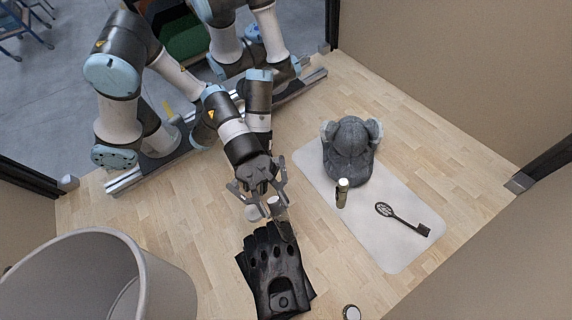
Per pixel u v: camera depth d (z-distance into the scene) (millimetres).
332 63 966
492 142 663
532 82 517
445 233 574
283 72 619
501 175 634
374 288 530
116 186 714
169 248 634
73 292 487
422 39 674
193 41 2264
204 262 604
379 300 517
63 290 470
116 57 383
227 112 494
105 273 528
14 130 2370
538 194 452
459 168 659
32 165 2088
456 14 569
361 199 640
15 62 3102
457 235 568
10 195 638
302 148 752
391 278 537
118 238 434
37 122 2397
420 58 711
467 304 246
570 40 438
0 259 530
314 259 577
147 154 733
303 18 2872
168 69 521
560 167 524
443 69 669
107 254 497
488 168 649
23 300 418
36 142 2241
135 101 480
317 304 527
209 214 673
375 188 652
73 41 3235
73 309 491
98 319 536
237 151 466
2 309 394
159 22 2482
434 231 575
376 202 630
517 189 590
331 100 856
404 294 518
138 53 427
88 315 517
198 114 574
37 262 419
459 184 634
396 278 536
